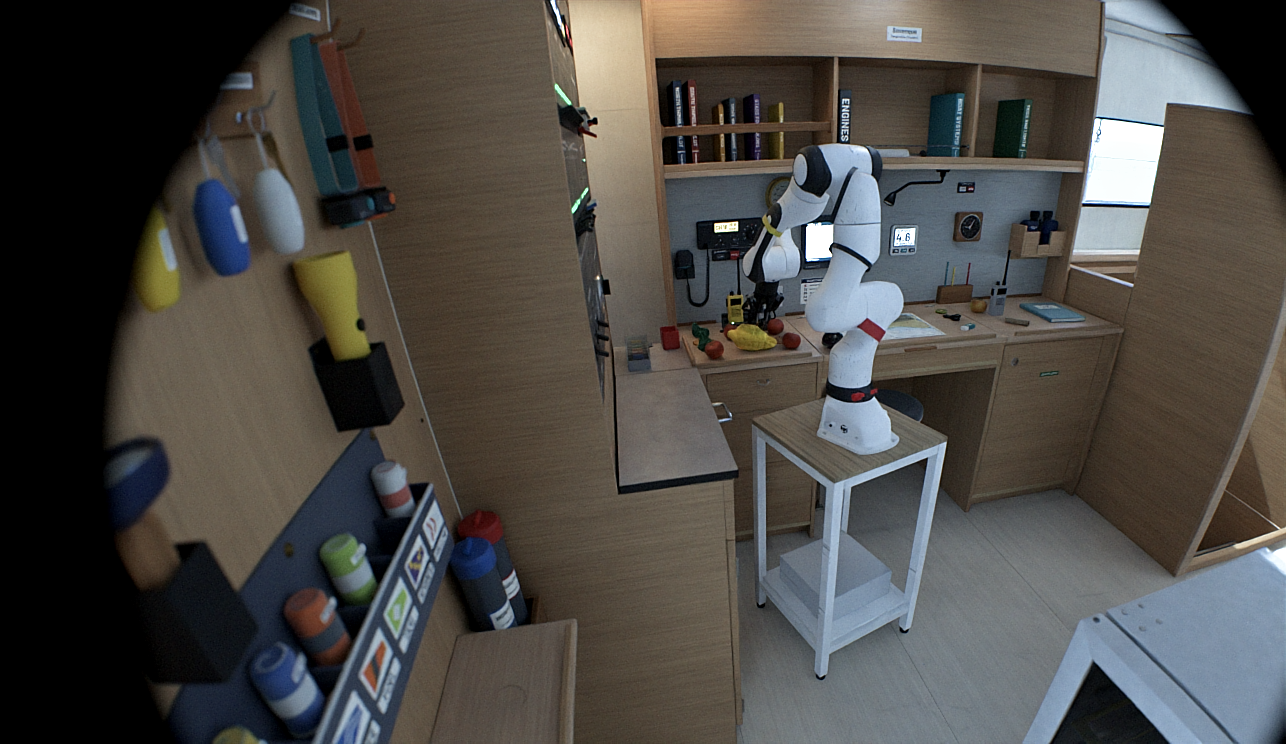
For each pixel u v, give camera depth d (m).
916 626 1.806
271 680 0.356
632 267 2.155
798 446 1.405
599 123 1.881
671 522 1.052
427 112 0.656
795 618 1.691
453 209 0.721
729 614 1.206
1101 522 2.220
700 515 1.057
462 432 0.883
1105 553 2.051
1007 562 2.049
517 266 0.776
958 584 1.964
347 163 0.571
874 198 1.175
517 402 0.876
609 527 1.031
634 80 1.833
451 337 0.806
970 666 1.650
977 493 2.293
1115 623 0.717
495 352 0.830
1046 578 1.959
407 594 0.565
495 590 0.849
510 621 0.893
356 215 0.556
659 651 1.223
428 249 0.739
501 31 0.628
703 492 1.032
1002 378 2.027
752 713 1.555
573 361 0.861
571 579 1.075
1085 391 2.138
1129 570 1.958
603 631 1.160
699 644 1.236
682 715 1.354
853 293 1.244
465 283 0.772
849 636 1.619
